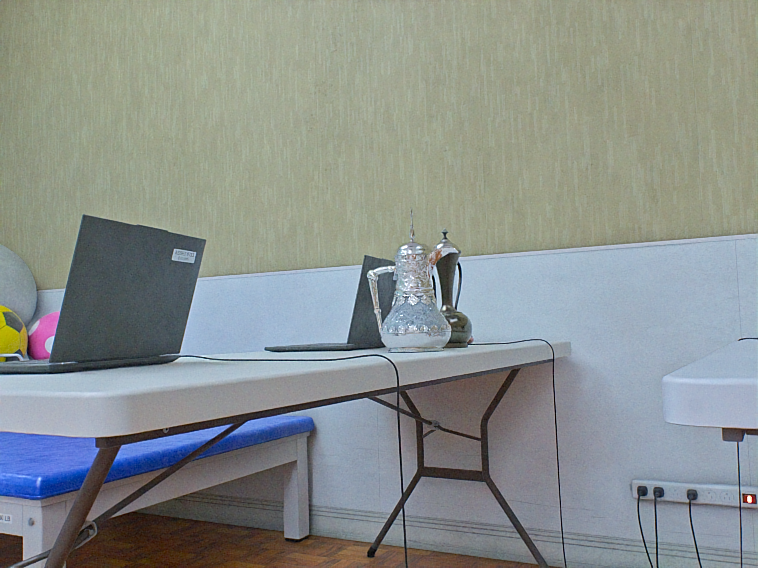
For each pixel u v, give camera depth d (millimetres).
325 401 1122
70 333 1121
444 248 1621
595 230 2289
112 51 3385
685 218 2165
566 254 2322
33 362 1172
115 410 716
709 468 2098
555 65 2374
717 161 2129
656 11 2229
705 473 2102
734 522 2061
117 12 3380
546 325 2343
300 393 979
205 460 2196
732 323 2085
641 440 2190
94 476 876
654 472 2168
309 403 1084
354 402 2673
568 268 2317
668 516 2145
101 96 3408
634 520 2190
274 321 2863
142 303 1275
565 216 2337
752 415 637
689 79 2176
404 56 2644
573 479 2282
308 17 2856
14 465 1841
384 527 2410
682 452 2134
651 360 2186
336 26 2791
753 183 2082
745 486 2044
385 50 2683
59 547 903
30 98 3659
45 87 3606
